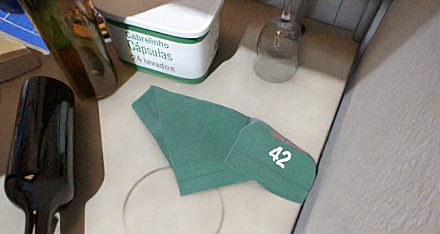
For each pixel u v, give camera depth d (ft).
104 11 1.424
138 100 1.647
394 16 1.373
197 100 1.594
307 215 1.527
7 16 1.847
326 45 1.839
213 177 1.474
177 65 1.597
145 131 1.598
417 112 0.598
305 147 1.581
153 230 1.408
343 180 1.029
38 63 1.723
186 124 1.548
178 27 1.400
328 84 1.732
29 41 1.792
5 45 1.667
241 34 1.858
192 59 1.546
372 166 0.759
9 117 1.615
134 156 1.544
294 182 1.491
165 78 1.726
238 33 1.860
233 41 1.836
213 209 1.451
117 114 1.633
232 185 1.497
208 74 1.741
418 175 0.483
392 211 0.529
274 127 1.622
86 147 1.558
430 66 0.636
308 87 1.721
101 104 1.654
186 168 1.471
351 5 1.760
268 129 1.526
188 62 1.562
